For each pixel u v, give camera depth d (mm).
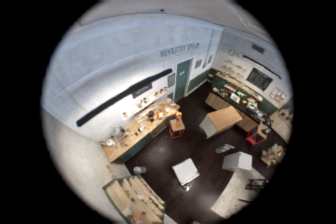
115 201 832
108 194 877
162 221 844
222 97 3123
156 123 2421
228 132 3121
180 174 1670
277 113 2627
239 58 3197
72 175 594
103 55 1036
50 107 731
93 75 1094
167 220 1279
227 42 3146
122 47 1166
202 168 2377
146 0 323
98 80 1200
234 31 2553
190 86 4084
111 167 1661
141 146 2574
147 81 1100
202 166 2416
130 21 925
